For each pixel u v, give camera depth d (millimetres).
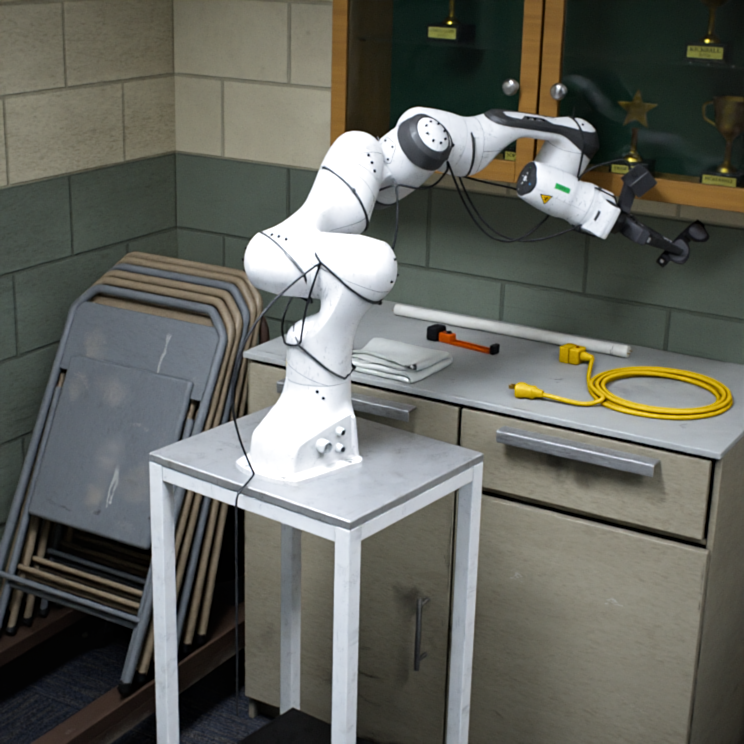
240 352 2191
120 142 3488
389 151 2471
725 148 2815
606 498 2671
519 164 2902
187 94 3617
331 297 2271
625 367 2937
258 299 3221
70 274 3417
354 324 2312
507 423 2740
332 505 2207
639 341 3149
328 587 3079
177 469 2365
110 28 3380
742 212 2688
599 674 2778
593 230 2662
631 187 2675
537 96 2846
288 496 2237
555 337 3127
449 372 2932
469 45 3151
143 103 3536
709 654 2735
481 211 3268
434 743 3040
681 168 2973
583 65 3025
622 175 2793
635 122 2999
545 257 3215
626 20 2713
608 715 2792
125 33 3430
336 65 3065
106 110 3421
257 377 3031
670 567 2636
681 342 3098
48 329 3385
